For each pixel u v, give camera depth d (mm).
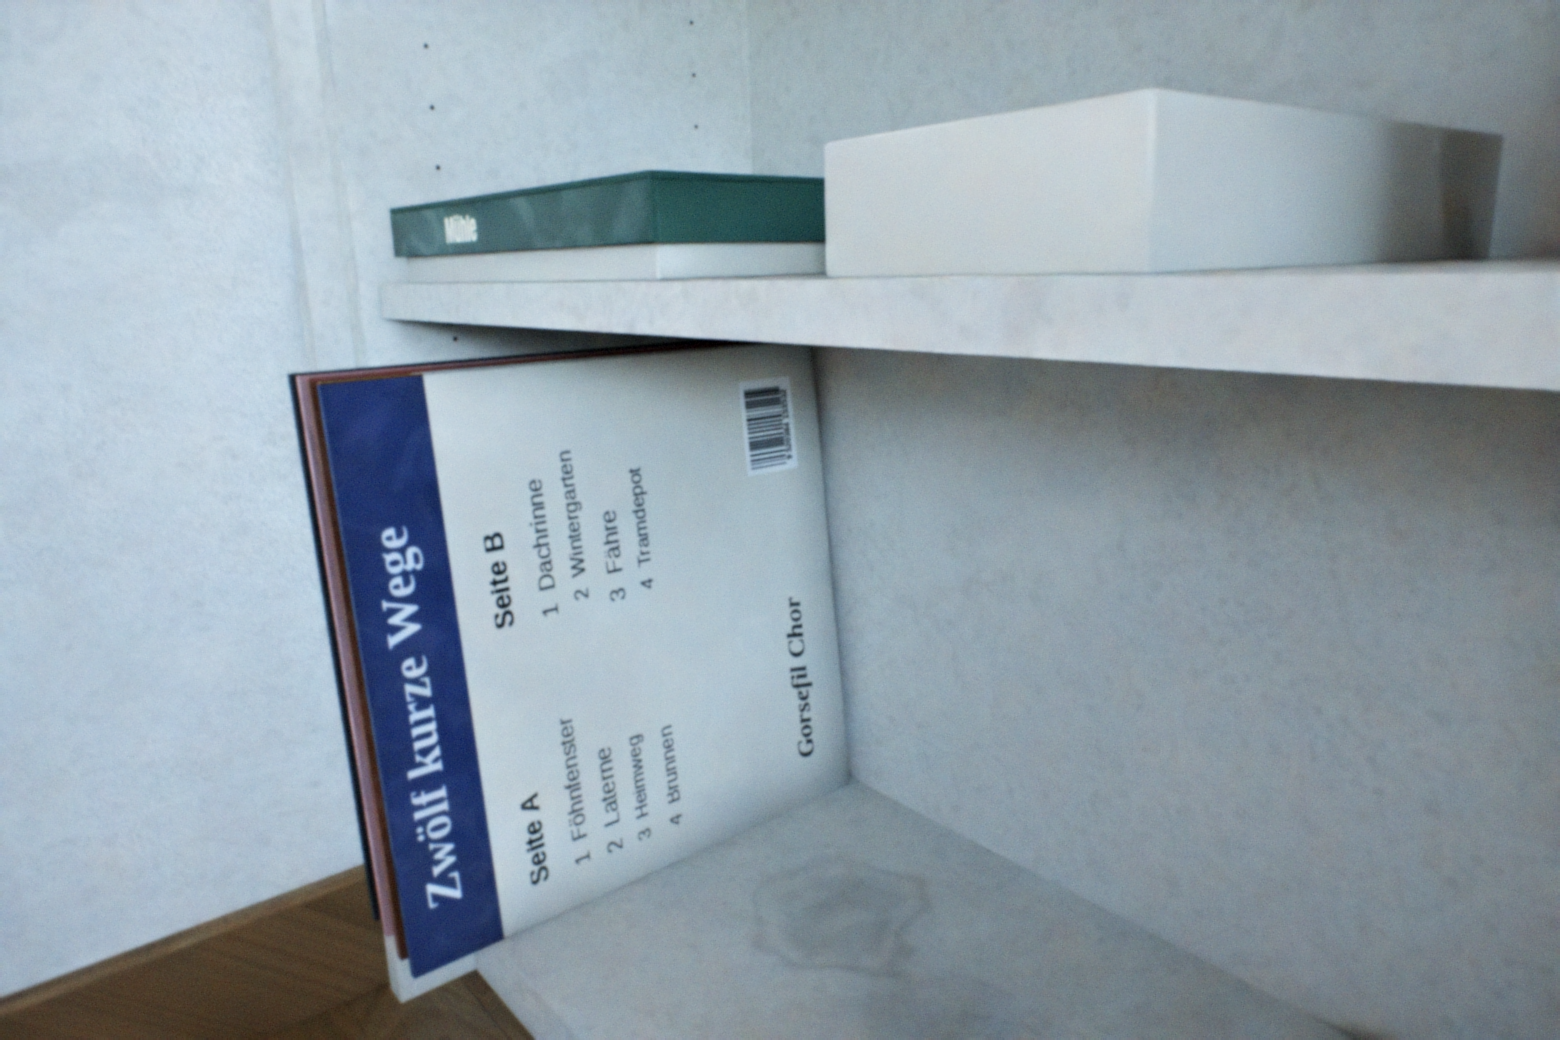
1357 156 287
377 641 528
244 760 629
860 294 287
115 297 550
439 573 546
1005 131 262
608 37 642
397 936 564
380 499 525
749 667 680
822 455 719
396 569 532
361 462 518
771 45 690
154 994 605
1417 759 449
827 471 718
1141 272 238
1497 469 408
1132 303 224
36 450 539
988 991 531
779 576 692
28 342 530
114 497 565
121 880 597
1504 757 423
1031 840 630
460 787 560
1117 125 237
